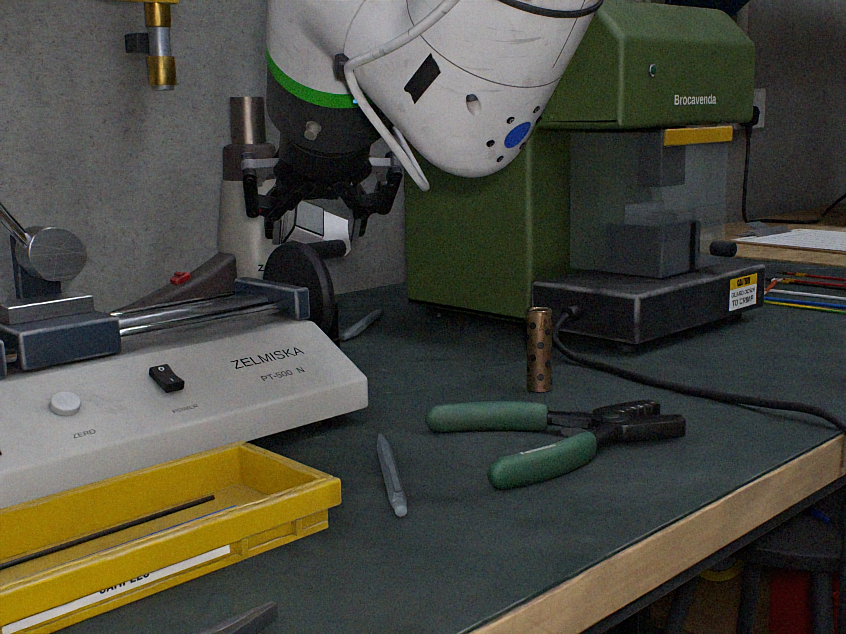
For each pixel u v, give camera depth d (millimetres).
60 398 620
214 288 1019
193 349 709
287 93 723
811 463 673
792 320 1065
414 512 580
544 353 811
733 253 1002
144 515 574
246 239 1026
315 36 654
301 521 541
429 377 875
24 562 517
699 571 654
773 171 2076
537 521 563
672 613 1236
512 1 524
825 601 1101
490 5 530
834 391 800
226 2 1142
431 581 495
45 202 1027
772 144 2059
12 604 433
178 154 1125
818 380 833
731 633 1776
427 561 517
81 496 546
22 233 661
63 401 619
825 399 779
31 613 440
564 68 585
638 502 586
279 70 710
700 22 995
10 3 978
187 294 998
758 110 1880
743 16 1879
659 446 682
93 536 541
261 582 498
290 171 828
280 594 485
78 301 688
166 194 1121
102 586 462
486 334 1037
